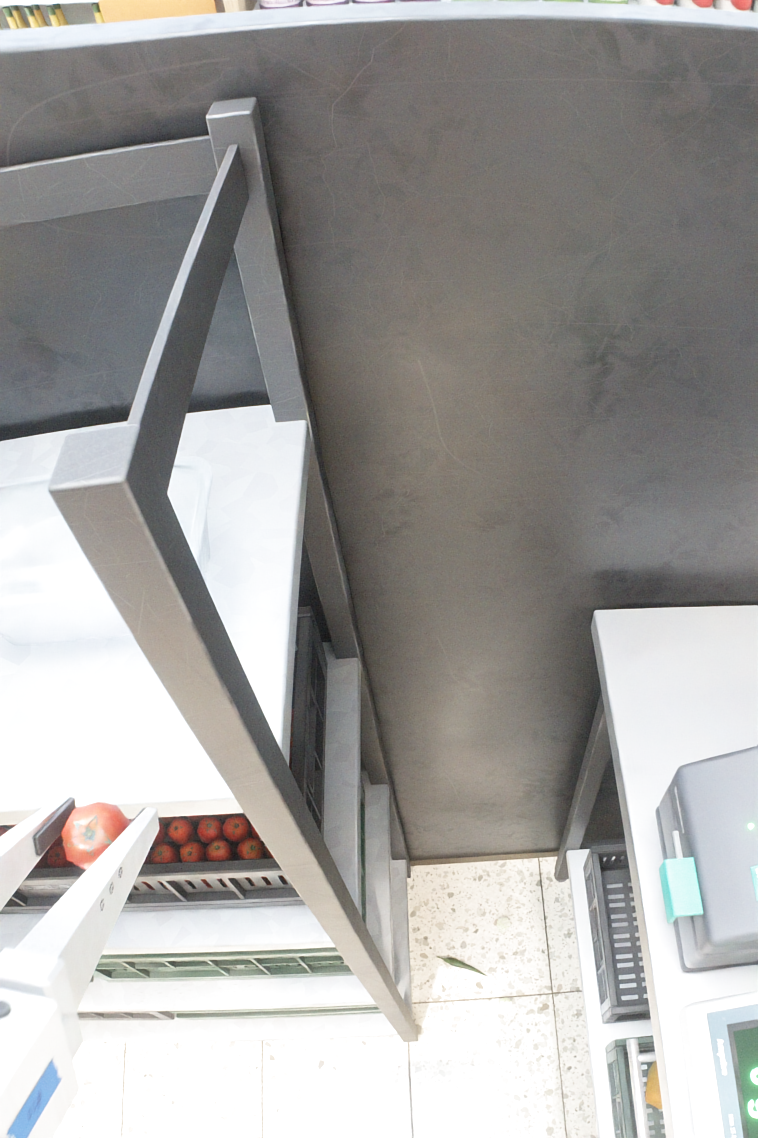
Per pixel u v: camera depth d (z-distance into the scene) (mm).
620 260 557
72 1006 210
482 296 581
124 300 545
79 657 522
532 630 999
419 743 1245
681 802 694
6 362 574
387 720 1174
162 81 404
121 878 265
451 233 530
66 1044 195
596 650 918
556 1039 1555
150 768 484
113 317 557
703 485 787
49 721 499
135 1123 1453
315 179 480
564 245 544
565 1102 1497
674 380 666
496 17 392
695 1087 643
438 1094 1502
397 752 1267
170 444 324
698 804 680
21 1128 169
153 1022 1435
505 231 531
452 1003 1585
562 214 520
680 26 398
